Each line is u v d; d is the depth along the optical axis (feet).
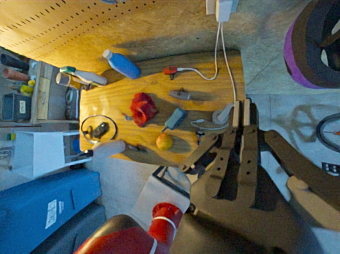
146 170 4.817
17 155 3.527
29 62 3.383
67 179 4.104
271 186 0.190
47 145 3.493
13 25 0.911
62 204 3.418
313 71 0.566
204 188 0.298
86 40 1.187
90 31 0.984
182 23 1.053
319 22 0.553
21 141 3.596
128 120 1.835
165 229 1.404
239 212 0.202
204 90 1.513
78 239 3.824
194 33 1.200
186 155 1.554
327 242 2.937
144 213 2.043
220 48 1.451
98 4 0.716
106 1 0.586
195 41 1.348
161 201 1.946
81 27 0.911
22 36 1.003
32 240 2.862
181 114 1.339
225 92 1.435
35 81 3.185
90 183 4.910
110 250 0.770
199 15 0.931
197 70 1.546
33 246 2.896
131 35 1.219
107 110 1.976
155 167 4.702
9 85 3.585
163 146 1.529
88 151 1.226
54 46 1.121
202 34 1.207
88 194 4.653
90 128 2.103
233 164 0.283
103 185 5.564
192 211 0.280
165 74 1.624
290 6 0.758
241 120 0.365
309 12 0.570
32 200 2.789
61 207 3.378
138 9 0.804
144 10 0.876
